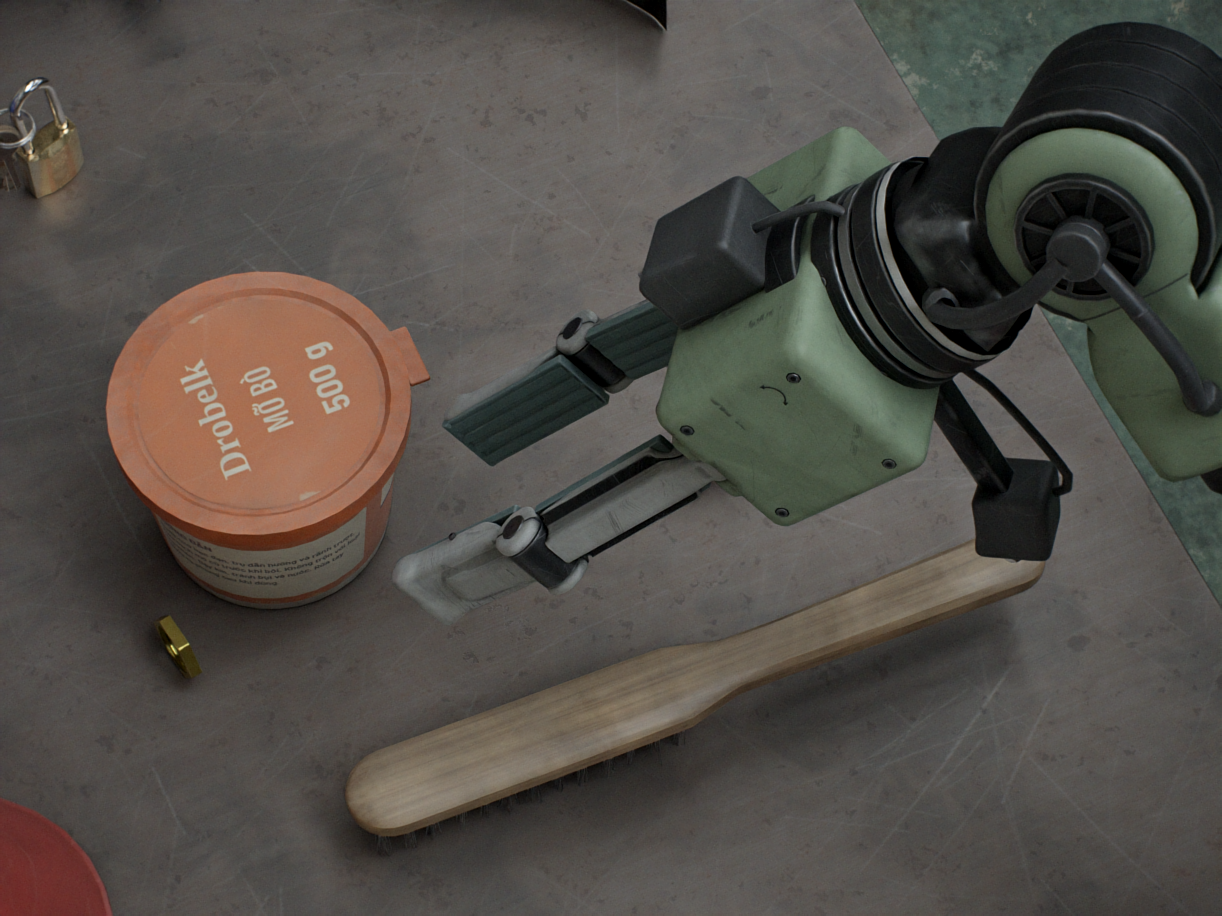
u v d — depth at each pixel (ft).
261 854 3.537
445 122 4.051
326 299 3.593
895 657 3.676
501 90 4.078
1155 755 3.618
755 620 3.697
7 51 4.096
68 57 4.093
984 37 7.603
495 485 3.782
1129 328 2.711
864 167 2.957
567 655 3.670
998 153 2.678
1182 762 3.614
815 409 2.826
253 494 3.469
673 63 4.105
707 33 4.131
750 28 4.136
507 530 3.086
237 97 4.065
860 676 3.662
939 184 2.793
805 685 3.655
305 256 3.943
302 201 3.985
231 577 3.600
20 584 3.704
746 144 4.042
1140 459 7.016
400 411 3.520
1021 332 3.905
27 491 3.767
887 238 2.792
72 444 3.801
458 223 3.973
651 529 3.756
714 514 3.768
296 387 3.539
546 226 3.973
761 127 4.056
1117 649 3.686
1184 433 2.753
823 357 2.794
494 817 3.565
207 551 3.545
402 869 3.531
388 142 4.034
